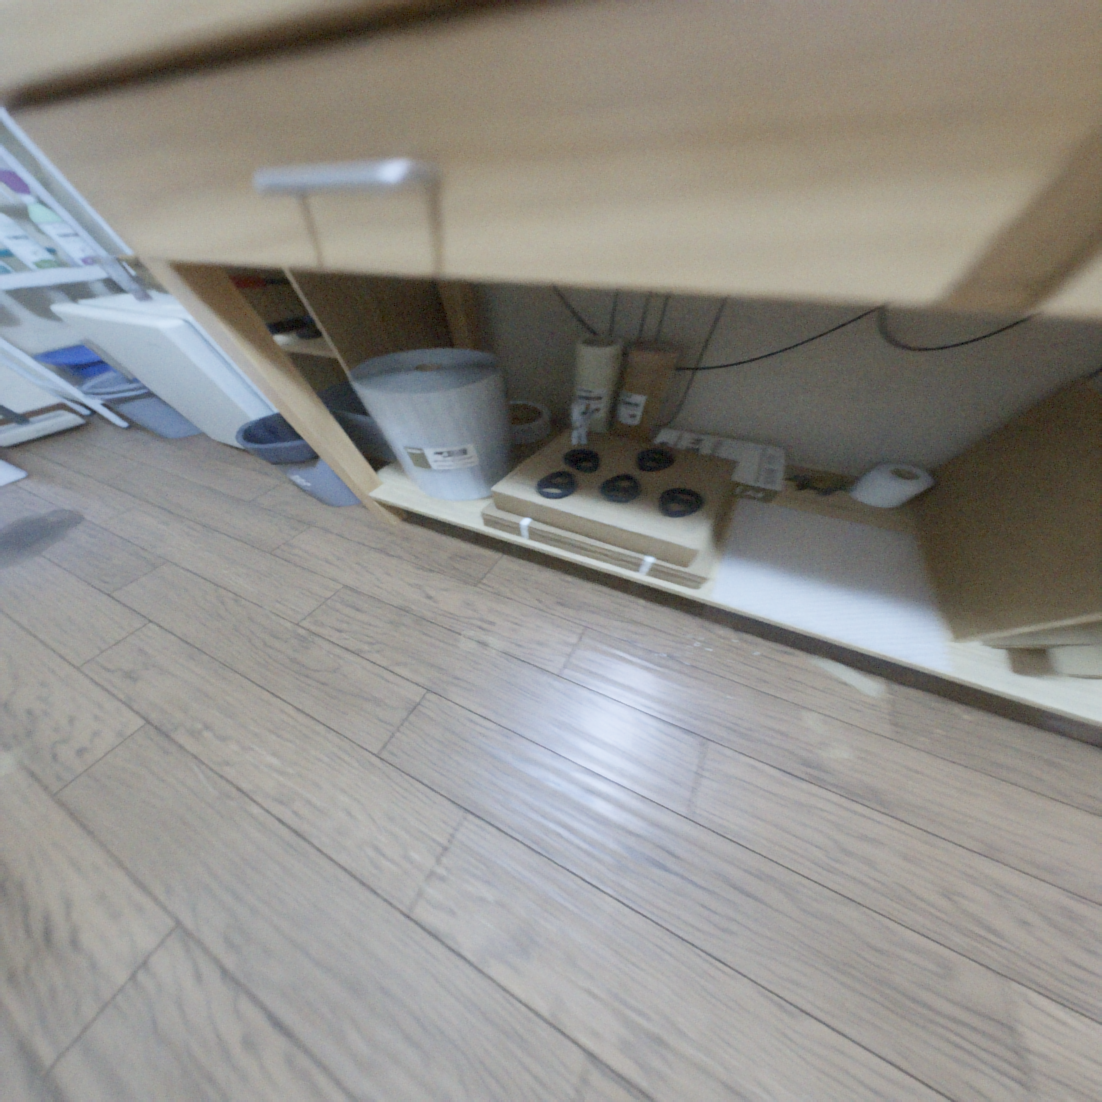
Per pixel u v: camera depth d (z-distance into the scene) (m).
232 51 0.184
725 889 0.404
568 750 0.508
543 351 0.850
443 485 0.673
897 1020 0.338
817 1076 0.317
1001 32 0.106
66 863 0.426
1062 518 0.421
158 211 0.293
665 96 0.140
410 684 0.581
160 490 0.989
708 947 0.373
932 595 0.534
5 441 1.141
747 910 0.392
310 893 0.405
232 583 0.741
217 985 0.358
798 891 0.402
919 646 0.474
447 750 0.510
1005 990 0.351
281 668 0.604
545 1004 0.348
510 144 0.171
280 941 0.379
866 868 0.415
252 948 0.376
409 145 0.187
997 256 0.153
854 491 0.709
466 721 0.538
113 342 0.789
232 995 0.354
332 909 0.396
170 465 1.084
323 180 0.190
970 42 0.109
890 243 0.150
